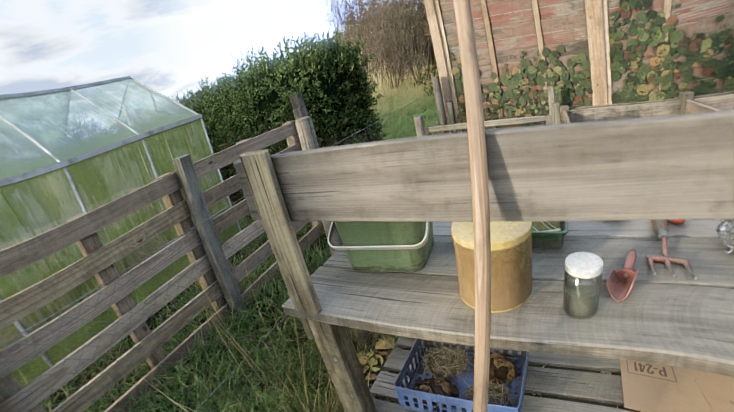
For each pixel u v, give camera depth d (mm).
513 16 2578
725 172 360
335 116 3227
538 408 956
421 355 1282
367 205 635
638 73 2302
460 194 545
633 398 880
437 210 576
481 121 470
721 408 809
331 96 3197
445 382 1085
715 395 837
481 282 493
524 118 1951
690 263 625
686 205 393
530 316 636
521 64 2699
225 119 3694
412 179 573
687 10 2040
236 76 3569
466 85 470
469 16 456
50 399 1691
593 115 2423
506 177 500
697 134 358
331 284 918
